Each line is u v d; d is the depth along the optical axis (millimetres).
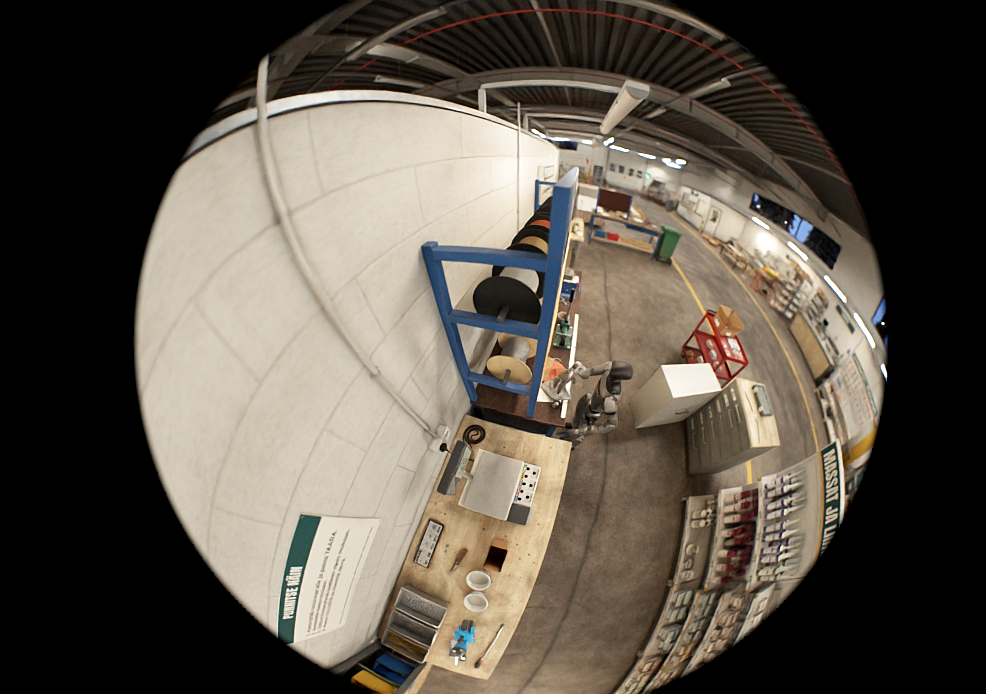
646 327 3091
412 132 353
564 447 1155
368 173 308
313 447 309
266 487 159
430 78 2914
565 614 765
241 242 115
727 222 7421
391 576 524
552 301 608
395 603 404
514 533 828
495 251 557
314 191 212
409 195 461
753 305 3868
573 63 2186
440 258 600
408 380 681
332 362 368
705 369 1619
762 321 3362
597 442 1971
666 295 3744
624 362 1049
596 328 3070
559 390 1266
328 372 359
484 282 727
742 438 967
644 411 1896
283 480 208
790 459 1012
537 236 1035
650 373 2507
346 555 315
